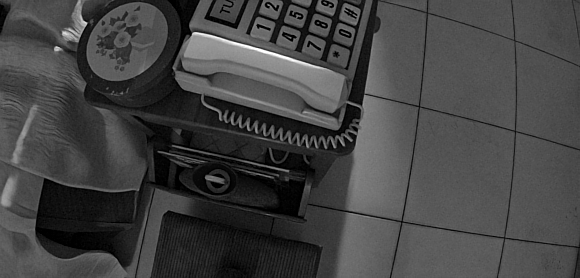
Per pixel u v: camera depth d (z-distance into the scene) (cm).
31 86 46.3
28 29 46.3
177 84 48.8
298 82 40.8
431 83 114.0
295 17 45.4
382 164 108.1
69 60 48.9
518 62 116.7
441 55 116.3
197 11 43.7
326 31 46.1
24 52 43.9
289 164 92.1
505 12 121.4
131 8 44.8
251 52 40.7
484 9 121.3
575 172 107.9
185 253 75.0
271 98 45.2
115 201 77.0
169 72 45.0
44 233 62.3
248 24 44.6
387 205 105.4
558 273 100.0
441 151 109.1
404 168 107.9
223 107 48.7
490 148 109.5
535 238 102.9
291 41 44.7
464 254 102.1
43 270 59.9
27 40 43.9
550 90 114.6
